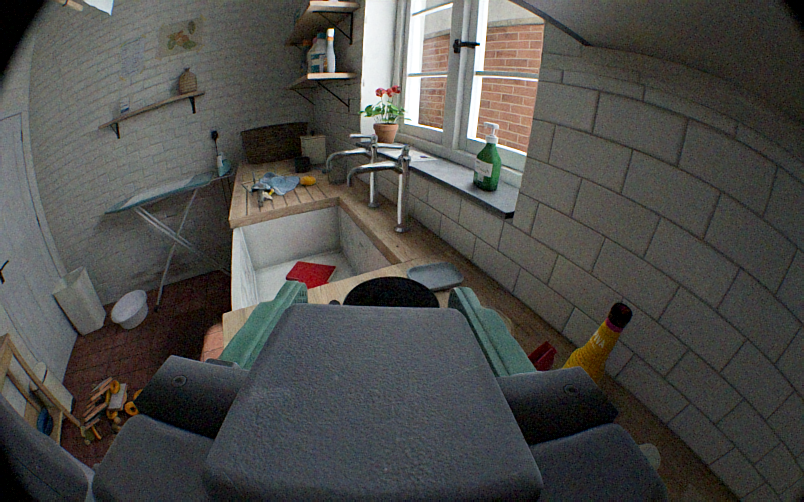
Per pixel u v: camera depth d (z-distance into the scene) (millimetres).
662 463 254
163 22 831
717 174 203
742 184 171
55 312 831
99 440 608
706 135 200
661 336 326
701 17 71
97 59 600
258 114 1678
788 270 118
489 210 593
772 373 131
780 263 131
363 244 946
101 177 1094
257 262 1033
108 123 885
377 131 1053
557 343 503
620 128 316
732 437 177
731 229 201
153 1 655
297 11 1259
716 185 209
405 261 721
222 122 1554
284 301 111
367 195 1111
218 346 1435
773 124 96
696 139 216
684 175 250
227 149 1679
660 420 324
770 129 104
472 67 733
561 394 55
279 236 1037
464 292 135
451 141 897
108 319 1353
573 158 408
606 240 395
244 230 942
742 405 174
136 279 1623
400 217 828
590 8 170
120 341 1233
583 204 417
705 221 237
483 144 809
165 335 1403
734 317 207
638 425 328
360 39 952
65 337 901
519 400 54
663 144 264
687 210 259
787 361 107
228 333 466
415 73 986
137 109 1077
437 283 640
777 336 133
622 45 236
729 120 159
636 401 370
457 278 656
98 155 1002
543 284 542
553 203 472
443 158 944
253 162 1613
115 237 1364
